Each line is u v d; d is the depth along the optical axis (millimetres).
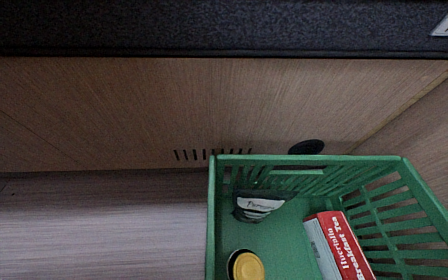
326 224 353
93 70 226
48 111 283
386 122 348
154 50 196
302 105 297
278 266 372
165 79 242
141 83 246
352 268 310
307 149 426
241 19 174
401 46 206
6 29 174
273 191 282
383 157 281
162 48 197
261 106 295
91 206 444
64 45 190
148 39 187
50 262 373
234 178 344
